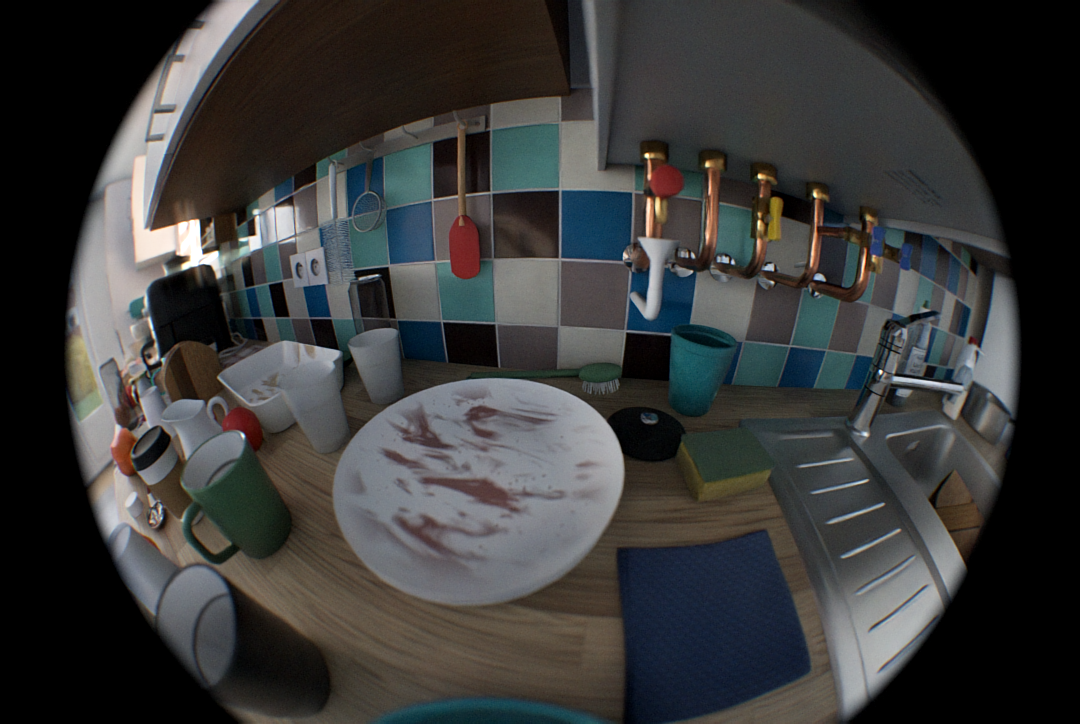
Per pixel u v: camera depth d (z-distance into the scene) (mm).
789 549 146
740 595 123
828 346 346
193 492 79
